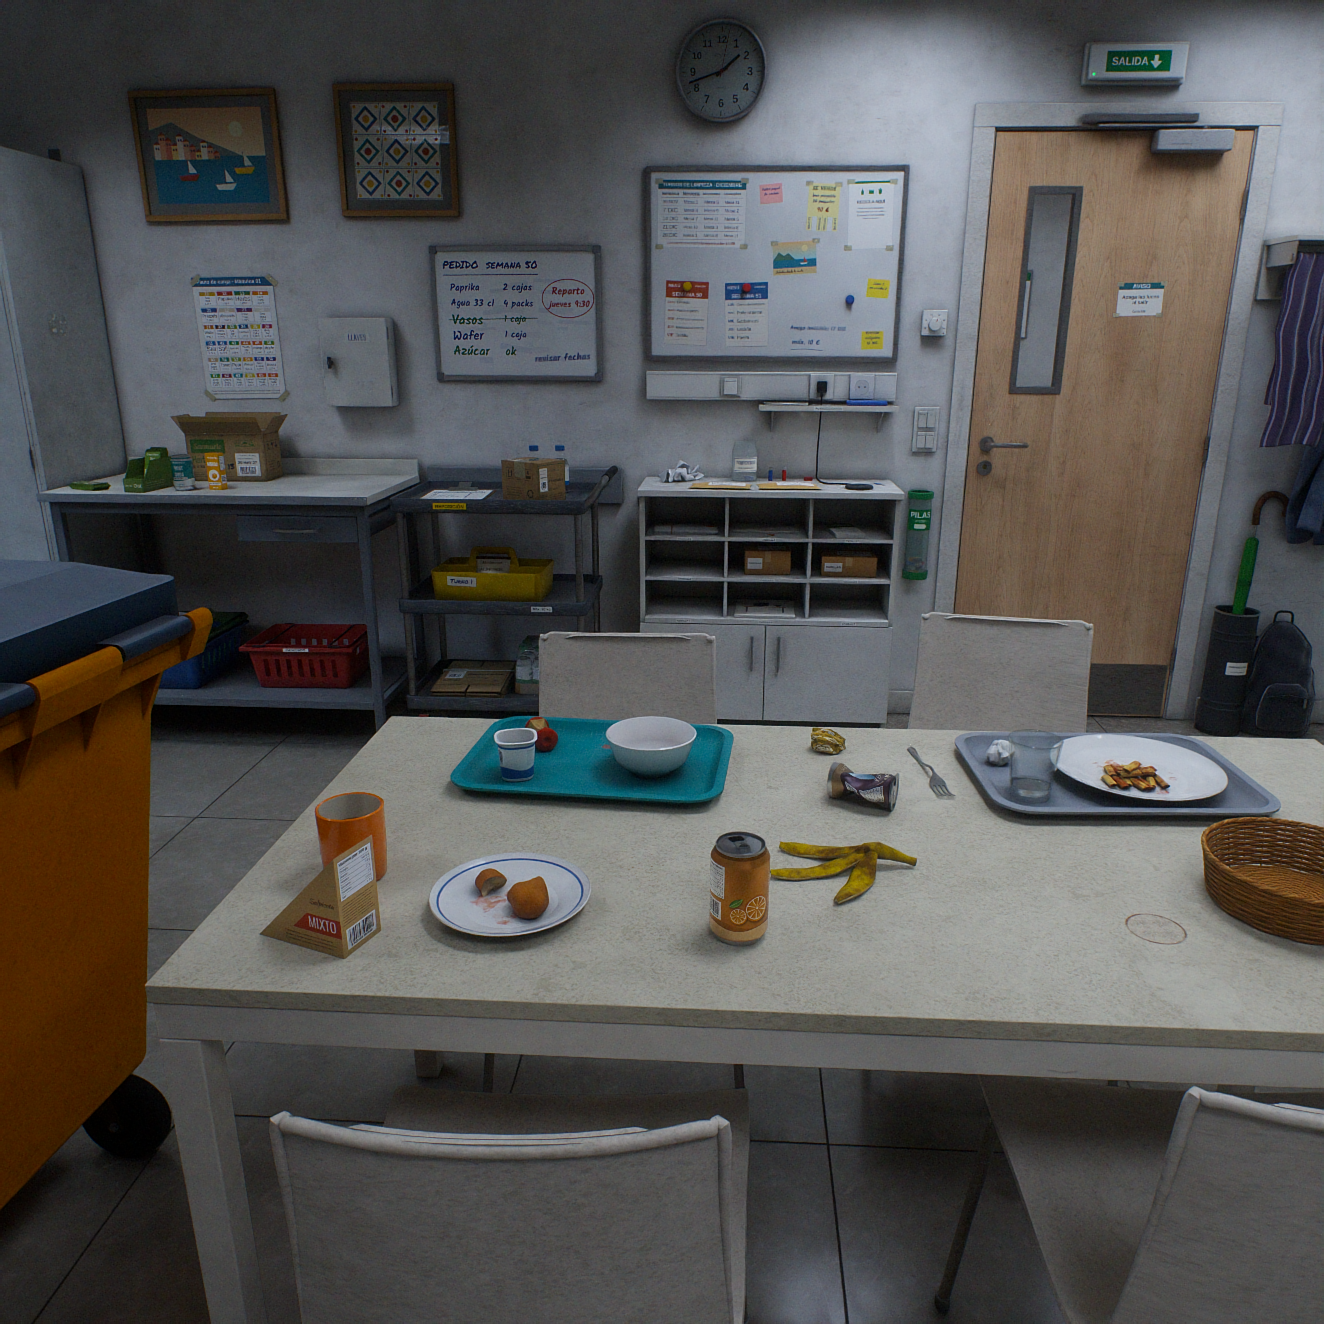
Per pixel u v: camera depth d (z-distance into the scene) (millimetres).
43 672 1355
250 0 3363
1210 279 3443
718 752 1642
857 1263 1602
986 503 3713
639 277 3551
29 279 3291
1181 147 3277
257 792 3254
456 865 1309
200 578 3983
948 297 3510
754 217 3460
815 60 3317
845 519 3737
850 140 3382
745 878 1103
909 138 3369
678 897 1236
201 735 3718
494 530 3855
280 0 3358
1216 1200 850
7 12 3417
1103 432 3614
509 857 1292
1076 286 3475
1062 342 3529
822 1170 1782
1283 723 3676
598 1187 789
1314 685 3843
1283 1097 1329
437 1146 770
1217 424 3571
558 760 1625
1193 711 3903
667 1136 775
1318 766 1622
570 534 3842
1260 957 1119
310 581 3960
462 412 3729
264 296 3643
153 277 3650
